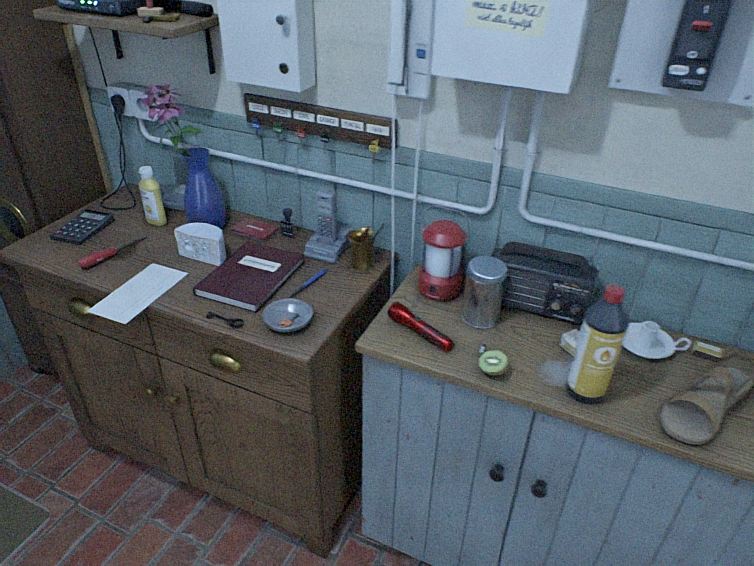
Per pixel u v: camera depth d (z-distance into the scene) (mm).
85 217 1680
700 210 1213
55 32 1662
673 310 1349
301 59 1362
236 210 1786
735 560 1174
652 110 1165
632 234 1300
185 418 1625
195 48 1558
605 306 1062
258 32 1358
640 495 1194
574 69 1086
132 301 1383
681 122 1153
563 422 1183
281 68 1378
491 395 1209
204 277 1472
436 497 1486
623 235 1297
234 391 1454
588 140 1245
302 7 1312
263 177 1673
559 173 1307
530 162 1296
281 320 1328
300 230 1670
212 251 1496
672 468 1125
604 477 1211
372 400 1402
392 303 1428
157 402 1647
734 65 1043
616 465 1181
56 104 1722
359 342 1309
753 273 1232
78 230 1620
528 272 1340
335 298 1408
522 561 1469
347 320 1375
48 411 2189
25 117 1646
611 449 1166
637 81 1122
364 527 1704
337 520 1840
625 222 1293
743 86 1053
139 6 1440
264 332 1301
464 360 1265
